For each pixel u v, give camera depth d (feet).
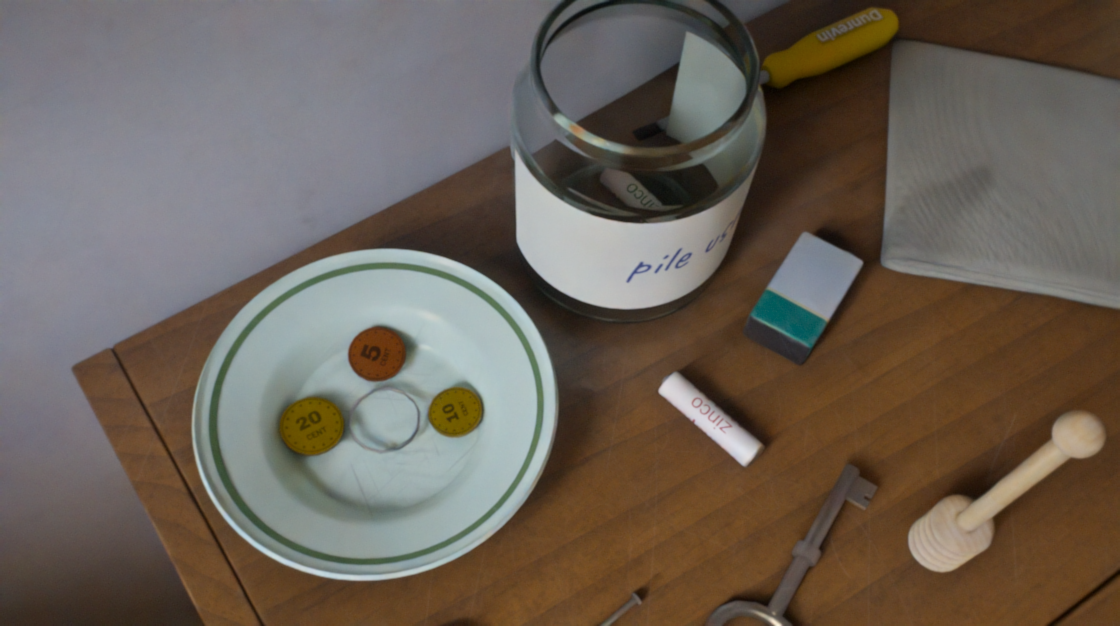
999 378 1.279
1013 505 1.209
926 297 1.325
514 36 1.298
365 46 1.160
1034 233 1.347
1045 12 1.540
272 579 1.145
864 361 1.283
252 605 1.136
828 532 1.188
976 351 1.294
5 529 1.538
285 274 1.310
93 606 1.927
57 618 1.880
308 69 1.138
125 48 0.980
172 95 1.058
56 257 1.148
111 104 1.023
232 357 1.179
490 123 1.417
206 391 1.155
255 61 1.085
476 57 1.287
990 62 1.473
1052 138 1.413
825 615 1.147
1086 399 1.270
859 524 1.193
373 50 1.173
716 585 1.157
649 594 1.150
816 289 1.259
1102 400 1.271
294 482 1.152
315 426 1.189
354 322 1.236
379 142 1.310
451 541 1.093
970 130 1.416
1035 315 1.319
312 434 1.184
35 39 0.919
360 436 1.204
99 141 1.052
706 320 1.301
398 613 1.133
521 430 1.159
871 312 1.313
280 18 1.059
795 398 1.259
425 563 1.078
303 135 1.219
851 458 1.227
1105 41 1.519
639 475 1.210
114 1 0.934
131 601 2.008
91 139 1.044
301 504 1.126
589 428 1.233
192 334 1.270
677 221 1.078
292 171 1.259
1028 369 1.286
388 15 1.143
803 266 1.273
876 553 1.179
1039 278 1.318
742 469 1.217
